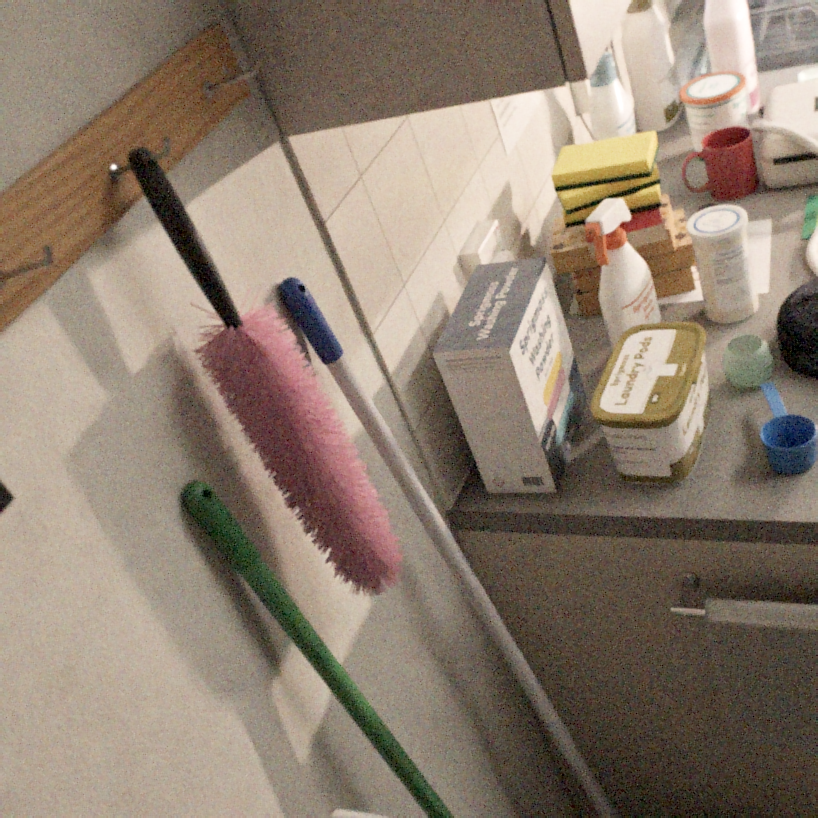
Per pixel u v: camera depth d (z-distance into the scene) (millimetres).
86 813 771
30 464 732
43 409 743
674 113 1975
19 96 730
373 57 920
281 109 995
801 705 1208
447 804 1309
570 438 1330
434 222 1296
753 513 1139
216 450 916
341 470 936
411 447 1243
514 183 1537
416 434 1241
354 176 1125
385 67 923
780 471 1168
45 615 741
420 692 1250
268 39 947
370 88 943
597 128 1692
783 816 1513
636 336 1277
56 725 747
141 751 824
